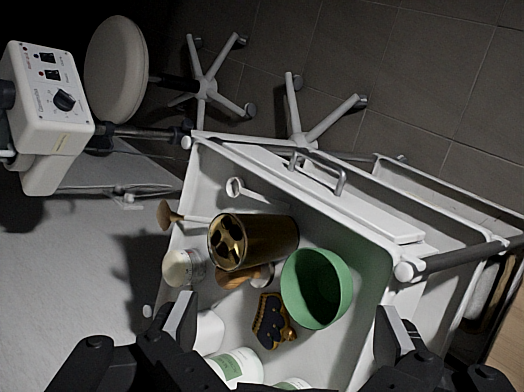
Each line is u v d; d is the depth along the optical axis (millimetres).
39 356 909
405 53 1459
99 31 1672
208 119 2086
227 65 2000
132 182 1933
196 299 208
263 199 761
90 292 1149
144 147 2423
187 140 854
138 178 1998
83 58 2663
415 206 949
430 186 1247
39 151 918
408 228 691
